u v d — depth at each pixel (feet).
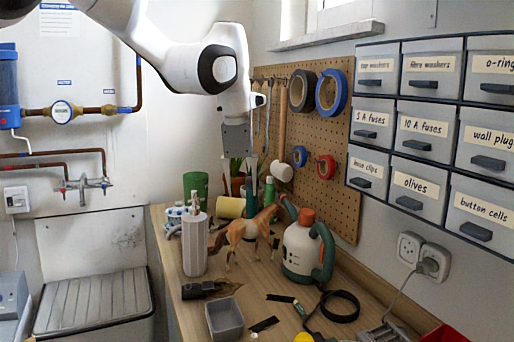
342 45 2.722
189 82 1.992
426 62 1.469
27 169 3.371
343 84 2.423
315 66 3.007
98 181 3.584
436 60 1.416
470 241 1.311
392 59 1.667
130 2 1.386
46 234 3.621
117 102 3.760
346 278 2.717
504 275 1.543
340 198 2.774
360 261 2.671
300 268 2.578
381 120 1.774
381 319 2.205
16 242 3.478
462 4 1.679
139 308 4.364
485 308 1.647
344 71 2.623
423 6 1.934
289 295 2.459
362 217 2.621
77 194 3.718
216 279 2.621
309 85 2.798
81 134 3.618
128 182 4.012
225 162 2.532
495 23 1.509
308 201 3.263
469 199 1.305
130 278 4.254
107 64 3.616
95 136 3.704
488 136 1.208
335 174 2.820
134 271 4.272
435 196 1.472
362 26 2.273
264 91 4.097
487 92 1.195
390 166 1.739
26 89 3.215
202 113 4.392
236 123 2.328
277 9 3.774
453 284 1.852
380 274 2.456
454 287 1.845
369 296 2.472
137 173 4.049
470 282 1.741
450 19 1.764
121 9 1.375
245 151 2.432
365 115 1.891
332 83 2.783
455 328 1.836
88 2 1.287
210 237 3.357
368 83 1.752
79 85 3.503
